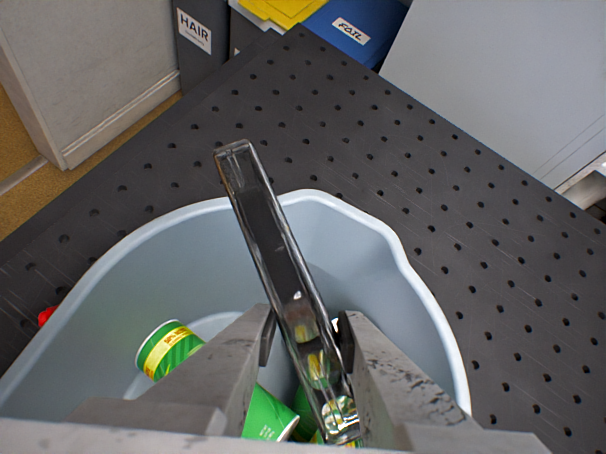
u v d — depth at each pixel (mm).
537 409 615
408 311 374
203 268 435
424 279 663
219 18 1241
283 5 1124
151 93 1539
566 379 638
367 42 1128
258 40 818
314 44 841
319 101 779
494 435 56
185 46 1419
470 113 928
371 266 392
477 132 950
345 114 778
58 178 1409
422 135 794
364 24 1157
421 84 949
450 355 336
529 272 709
